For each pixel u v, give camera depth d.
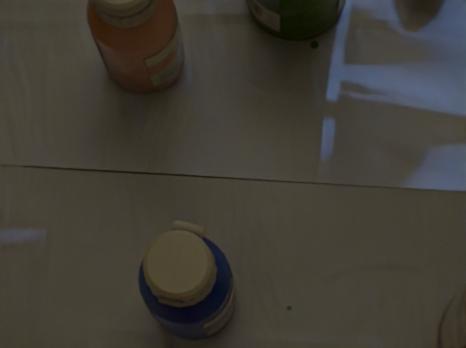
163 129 0.583
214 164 0.577
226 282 0.500
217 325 0.533
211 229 0.572
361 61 0.588
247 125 0.582
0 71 0.593
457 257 0.565
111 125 0.584
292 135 0.580
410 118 0.581
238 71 0.589
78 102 0.588
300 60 0.589
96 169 0.578
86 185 0.578
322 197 0.572
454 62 0.586
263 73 0.588
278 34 0.582
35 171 0.580
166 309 0.494
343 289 0.564
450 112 0.581
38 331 0.565
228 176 0.575
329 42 0.590
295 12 0.551
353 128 0.580
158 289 0.468
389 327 0.560
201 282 0.468
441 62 0.586
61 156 0.580
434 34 0.589
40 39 0.596
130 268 0.570
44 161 0.580
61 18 0.597
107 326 0.564
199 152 0.579
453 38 0.589
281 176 0.575
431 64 0.586
